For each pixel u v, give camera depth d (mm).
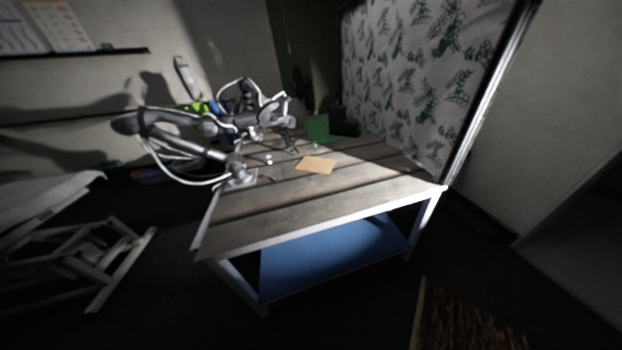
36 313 988
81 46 1505
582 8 702
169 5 1568
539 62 846
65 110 1734
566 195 853
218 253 506
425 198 774
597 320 812
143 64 1725
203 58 1839
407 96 830
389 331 826
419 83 737
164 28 1636
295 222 585
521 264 1041
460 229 1272
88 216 1657
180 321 913
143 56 1695
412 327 833
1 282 965
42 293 1080
